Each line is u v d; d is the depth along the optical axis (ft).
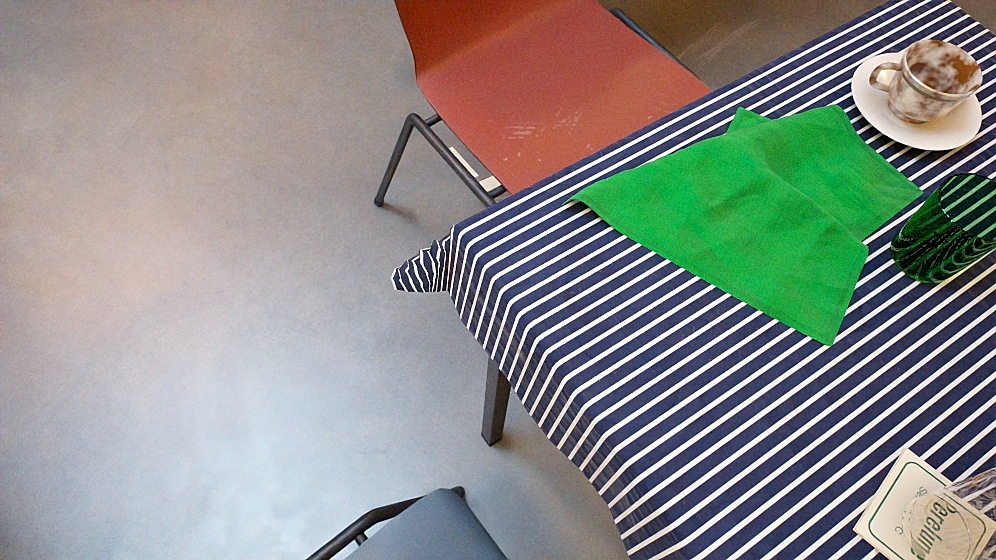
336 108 5.609
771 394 2.026
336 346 4.636
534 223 2.270
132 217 5.041
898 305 2.185
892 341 2.125
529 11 4.074
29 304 4.683
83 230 4.972
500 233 2.248
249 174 5.265
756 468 1.922
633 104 3.789
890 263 2.258
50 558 3.949
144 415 4.360
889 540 1.837
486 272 2.198
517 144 3.632
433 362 4.612
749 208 2.314
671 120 2.506
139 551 3.987
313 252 4.969
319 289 4.831
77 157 5.271
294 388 4.486
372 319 4.740
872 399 2.031
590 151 3.620
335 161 5.358
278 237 5.015
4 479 4.142
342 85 5.728
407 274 2.666
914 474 1.923
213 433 4.326
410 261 2.601
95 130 5.399
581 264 2.206
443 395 4.507
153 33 5.913
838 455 1.947
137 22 5.966
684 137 2.471
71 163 5.242
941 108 2.387
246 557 3.997
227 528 4.066
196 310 4.715
